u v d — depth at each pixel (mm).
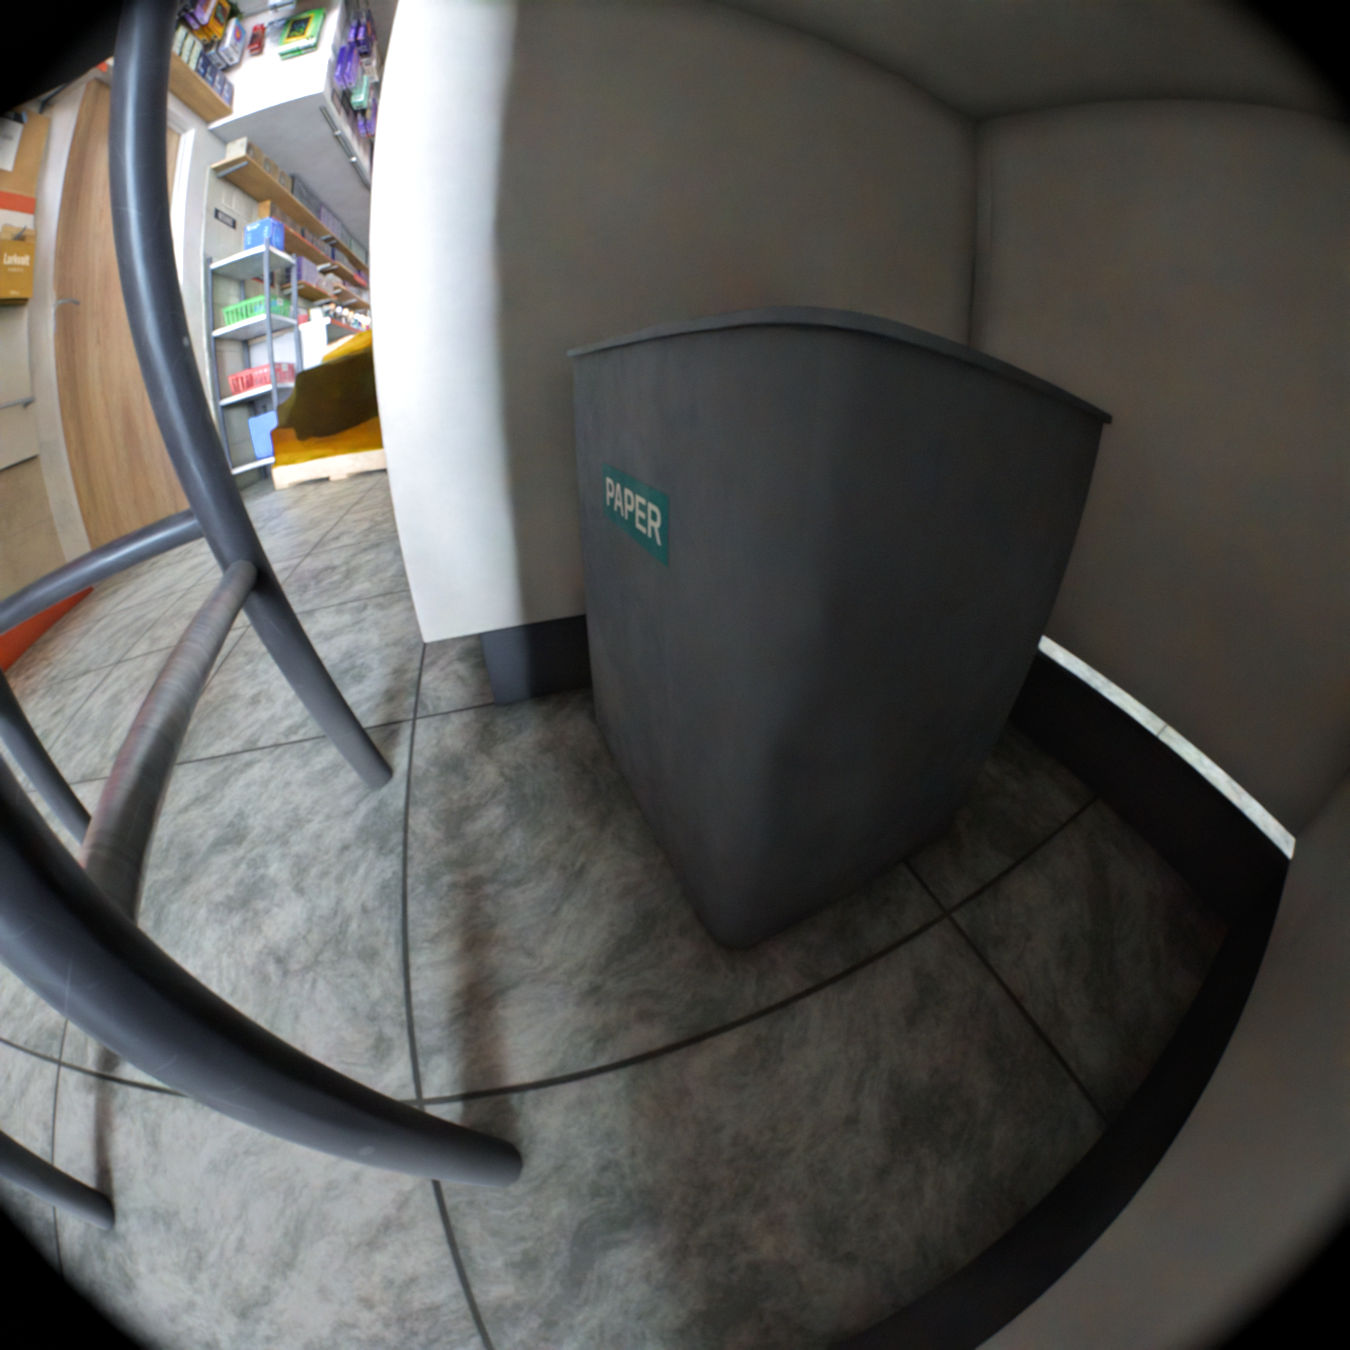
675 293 309
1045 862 289
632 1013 221
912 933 257
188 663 116
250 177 1016
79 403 618
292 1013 180
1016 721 428
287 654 244
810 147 258
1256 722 210
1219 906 204
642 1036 209
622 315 307
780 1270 99
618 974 240
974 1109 156
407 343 261
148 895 203
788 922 256
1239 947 149
